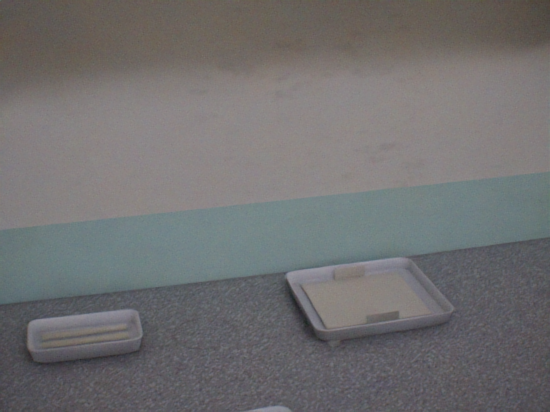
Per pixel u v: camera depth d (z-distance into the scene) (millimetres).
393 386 930
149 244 1145
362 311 1075
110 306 1112
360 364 973
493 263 1200
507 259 1210
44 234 1108
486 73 1169
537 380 927
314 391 926
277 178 1154
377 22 1111
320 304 1094
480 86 1174
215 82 1091
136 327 1039
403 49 1131
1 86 1033
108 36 1042
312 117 1135
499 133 1205
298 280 1153
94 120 1073
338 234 1202
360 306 1086
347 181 1178
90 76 1053
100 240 1128
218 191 1141
